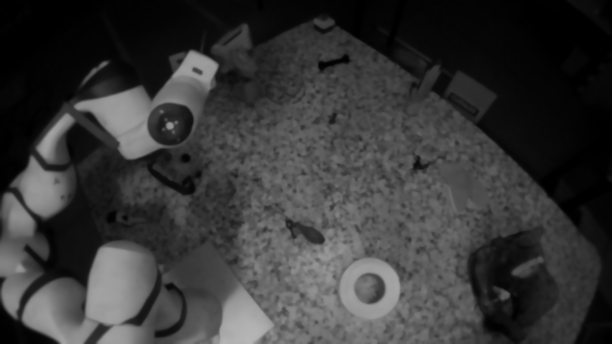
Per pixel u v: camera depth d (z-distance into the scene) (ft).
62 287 1.004
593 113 6.735
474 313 2.016
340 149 2.792
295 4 8.654
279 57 3.459
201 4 8.901
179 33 8.007
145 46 7.785
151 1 9.412
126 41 8.041
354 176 2.651
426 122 2.969
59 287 0.990
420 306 2.080
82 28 8.972
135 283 1.035
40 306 0.880
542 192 2.550
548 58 8.027
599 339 3.504
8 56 8.948
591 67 6.505
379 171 2.676
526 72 7.415
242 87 2.888
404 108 3.059
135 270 1.064
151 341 1.030
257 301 2.123
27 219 1.141
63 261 4.570
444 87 6.795
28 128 6.232
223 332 1.962
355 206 2.510
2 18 7.541
